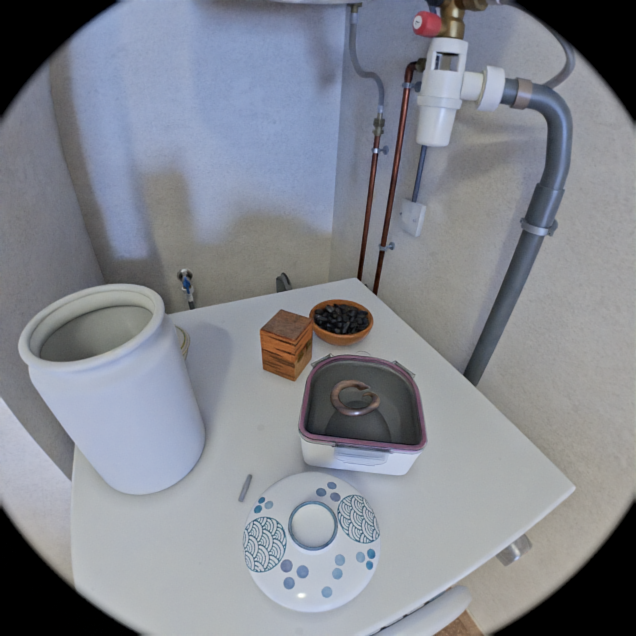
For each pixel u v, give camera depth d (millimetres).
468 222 583
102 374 253
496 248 540
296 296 721
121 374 260
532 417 536
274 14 688
